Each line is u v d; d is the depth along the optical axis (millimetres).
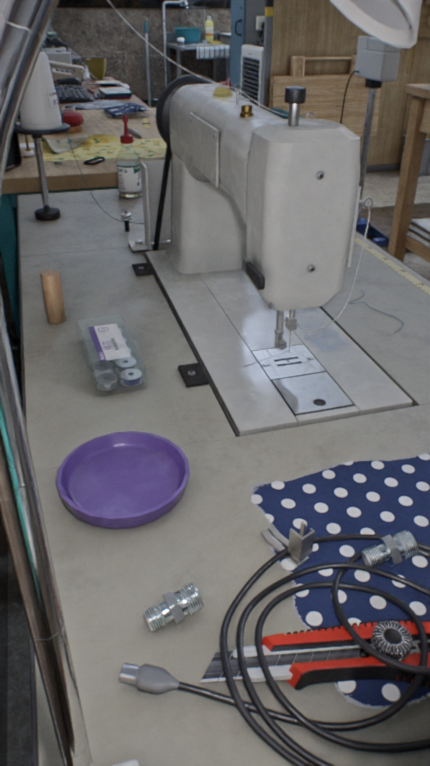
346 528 452
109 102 2243
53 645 192
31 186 1259
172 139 837
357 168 529
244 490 487
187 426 559
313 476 501
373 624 366
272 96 4025
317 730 321
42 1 126
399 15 311
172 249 907
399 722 331
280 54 3930
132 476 489
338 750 319
